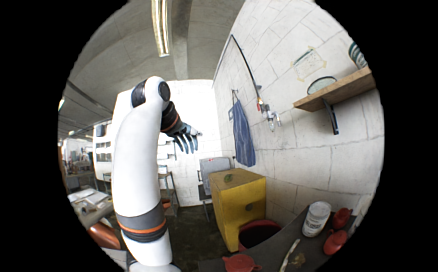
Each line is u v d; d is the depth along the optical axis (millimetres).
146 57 1001
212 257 445
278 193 581
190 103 2075
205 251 543
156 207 73
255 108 831
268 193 698
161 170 1571
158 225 61
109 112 1974
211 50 1331
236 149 1181
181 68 1665
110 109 1870
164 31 570
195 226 1057
